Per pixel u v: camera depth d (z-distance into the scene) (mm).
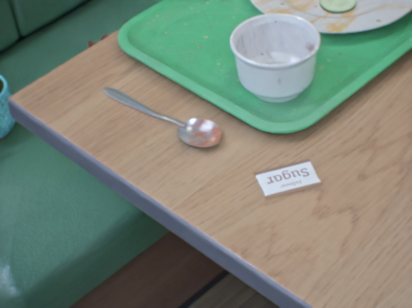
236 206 1008
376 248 952
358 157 1049
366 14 1207
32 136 1540
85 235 1393
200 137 1087
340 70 1155
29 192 1448
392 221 977
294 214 994
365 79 1115
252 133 1088
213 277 1768
